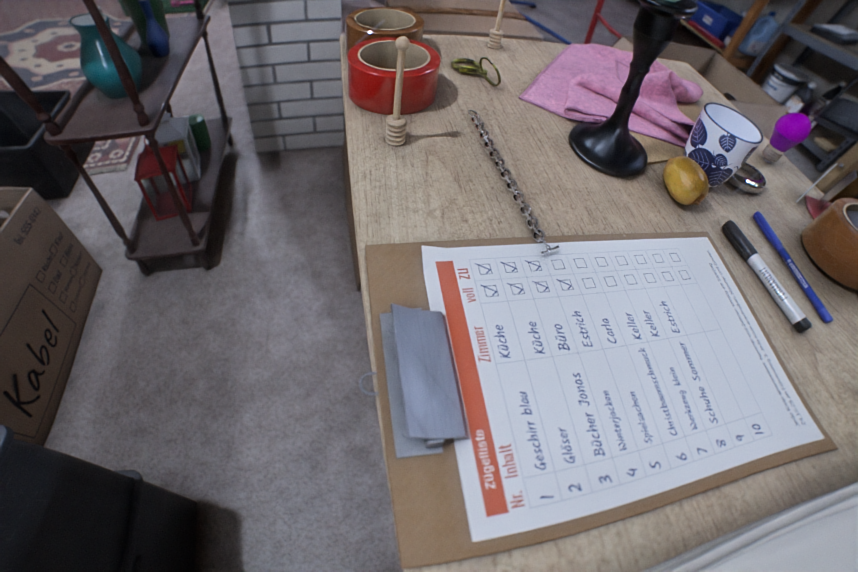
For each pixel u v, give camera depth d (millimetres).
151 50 984
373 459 984
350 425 1028
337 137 1620
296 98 1439
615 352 297
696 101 590
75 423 913
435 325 286
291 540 845
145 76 939
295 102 1452
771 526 212
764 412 276
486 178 400
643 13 317
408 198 372
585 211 389
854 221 367
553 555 215
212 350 1095
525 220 372
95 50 771
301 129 1553
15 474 395
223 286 1220
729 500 239
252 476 918
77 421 916
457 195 381
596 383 281
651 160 454
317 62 1347
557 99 504
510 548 214
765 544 202
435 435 239
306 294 1238
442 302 307
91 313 1101
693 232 389
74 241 1048
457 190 385
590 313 315
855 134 1467
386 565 839
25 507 404
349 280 1285
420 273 321
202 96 1821
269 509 879
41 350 889
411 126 438
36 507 416
